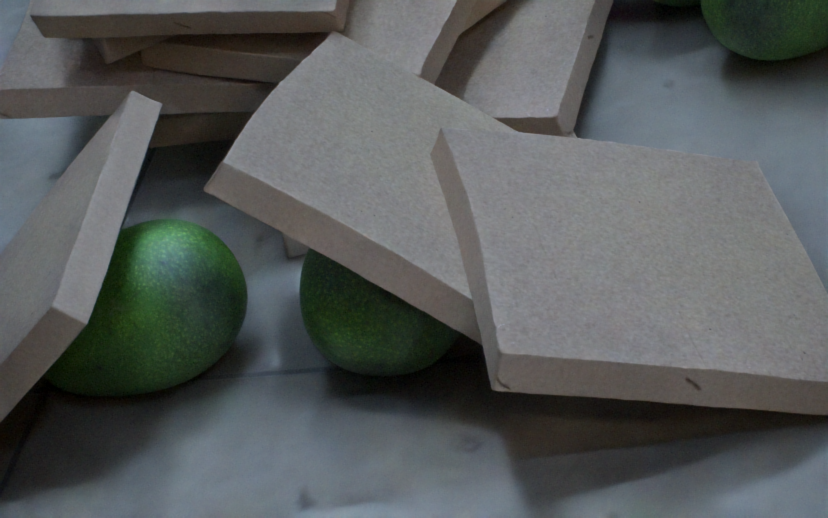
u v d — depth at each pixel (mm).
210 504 633
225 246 676
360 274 591
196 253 659
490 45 779
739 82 757
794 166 700
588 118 765
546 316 561
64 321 597
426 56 708
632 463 594
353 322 622
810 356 578
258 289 729
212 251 664
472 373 652
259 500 628
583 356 548
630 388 556
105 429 683
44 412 702
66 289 602
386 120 659
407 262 586
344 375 671
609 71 790
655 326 571
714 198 649
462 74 766
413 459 624
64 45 769
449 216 622
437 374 657
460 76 765
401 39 718
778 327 588
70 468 670
